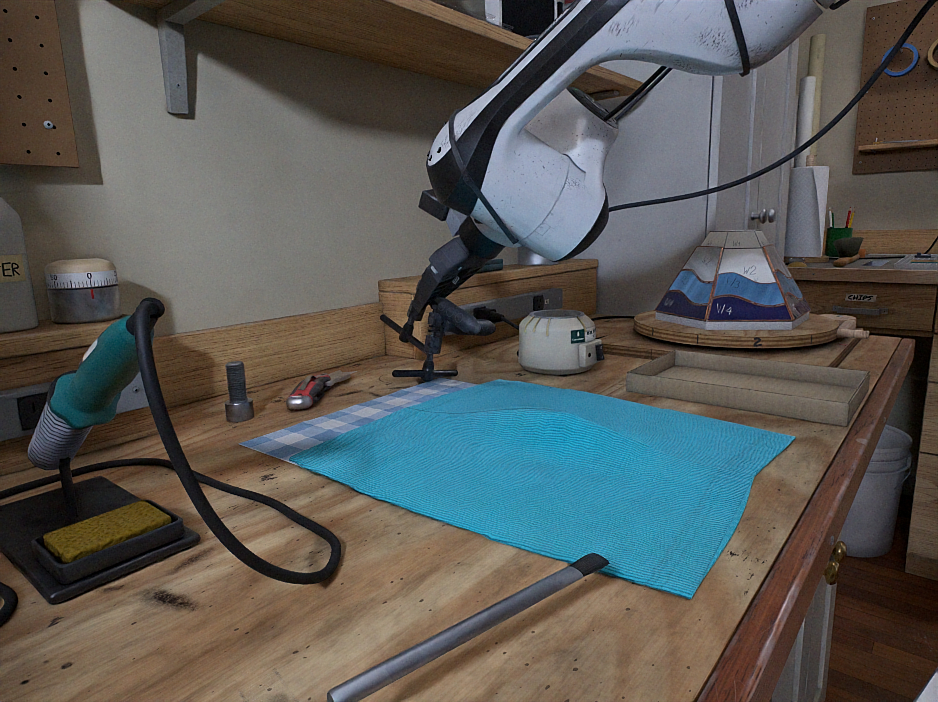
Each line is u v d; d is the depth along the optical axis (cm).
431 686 28.3
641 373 78.3
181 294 74.9
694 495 45.7
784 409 64.2
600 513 43.6
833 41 219.7
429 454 55.2
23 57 58.2
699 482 47.5
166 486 51.4
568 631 31.8
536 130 62.0
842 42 218.1
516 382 79.9
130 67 67.9
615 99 131.2
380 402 73.7
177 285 74.4
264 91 80.8
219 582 37.1
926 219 211.6
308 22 74.7
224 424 67.3
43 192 62.8
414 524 43.6
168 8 67.2
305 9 70.2
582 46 46.8
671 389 71.8
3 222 54.1
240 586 36.7
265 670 29.6
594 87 115.9
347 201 93.3
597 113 59.3
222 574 38.0
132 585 37.1
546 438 54.7
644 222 131.8
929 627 155.6
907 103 207.5
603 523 42.2
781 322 89.3
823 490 47.2
